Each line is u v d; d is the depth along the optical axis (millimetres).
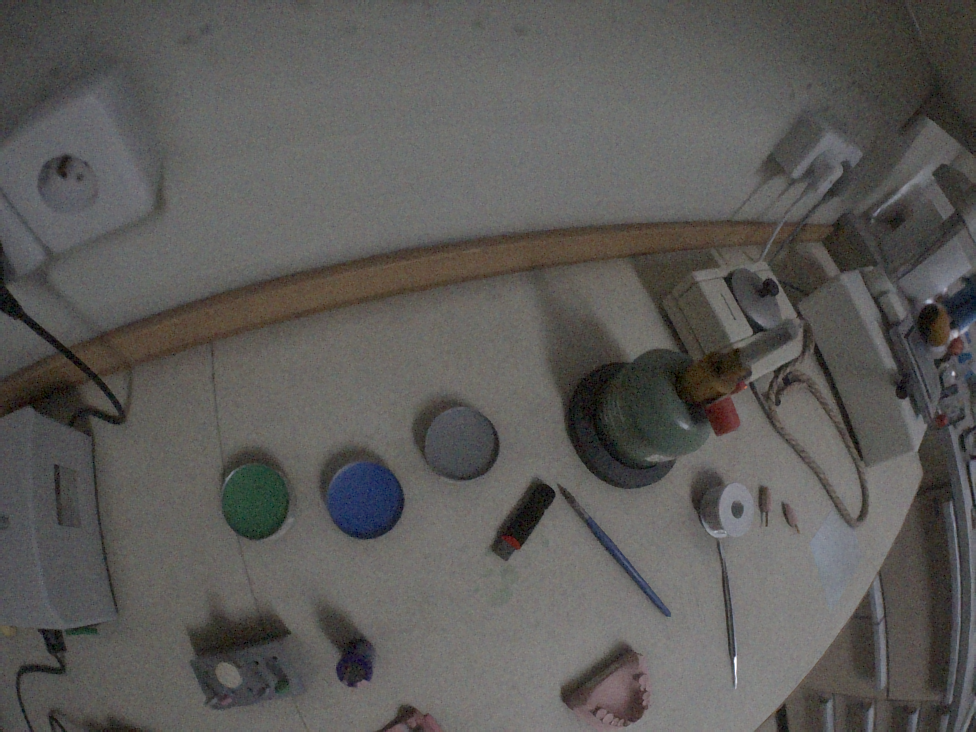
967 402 499
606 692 236
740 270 371
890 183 481
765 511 343
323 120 182
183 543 232
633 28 172
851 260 607
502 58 181
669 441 259
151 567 215
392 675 230
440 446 297
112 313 223
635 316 408
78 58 68
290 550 254
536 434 332
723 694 254
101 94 78
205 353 298
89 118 80
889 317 377
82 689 133
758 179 377
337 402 308
